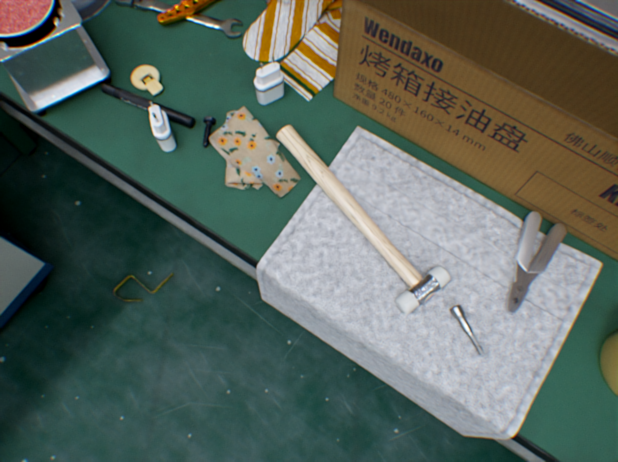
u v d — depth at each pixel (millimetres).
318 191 732
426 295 663
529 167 654
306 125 769
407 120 722
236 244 711
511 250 708
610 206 626
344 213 710
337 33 798
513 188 709
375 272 696
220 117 772
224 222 720
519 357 664
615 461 631
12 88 783
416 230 716
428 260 702
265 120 771
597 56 395
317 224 717
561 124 564
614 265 708
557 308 684
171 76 793
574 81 461
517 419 639
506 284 693
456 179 745
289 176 739
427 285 664
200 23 818
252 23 825
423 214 723
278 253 702
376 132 767
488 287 692
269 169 743
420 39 582
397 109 715
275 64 726
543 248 697
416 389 732
